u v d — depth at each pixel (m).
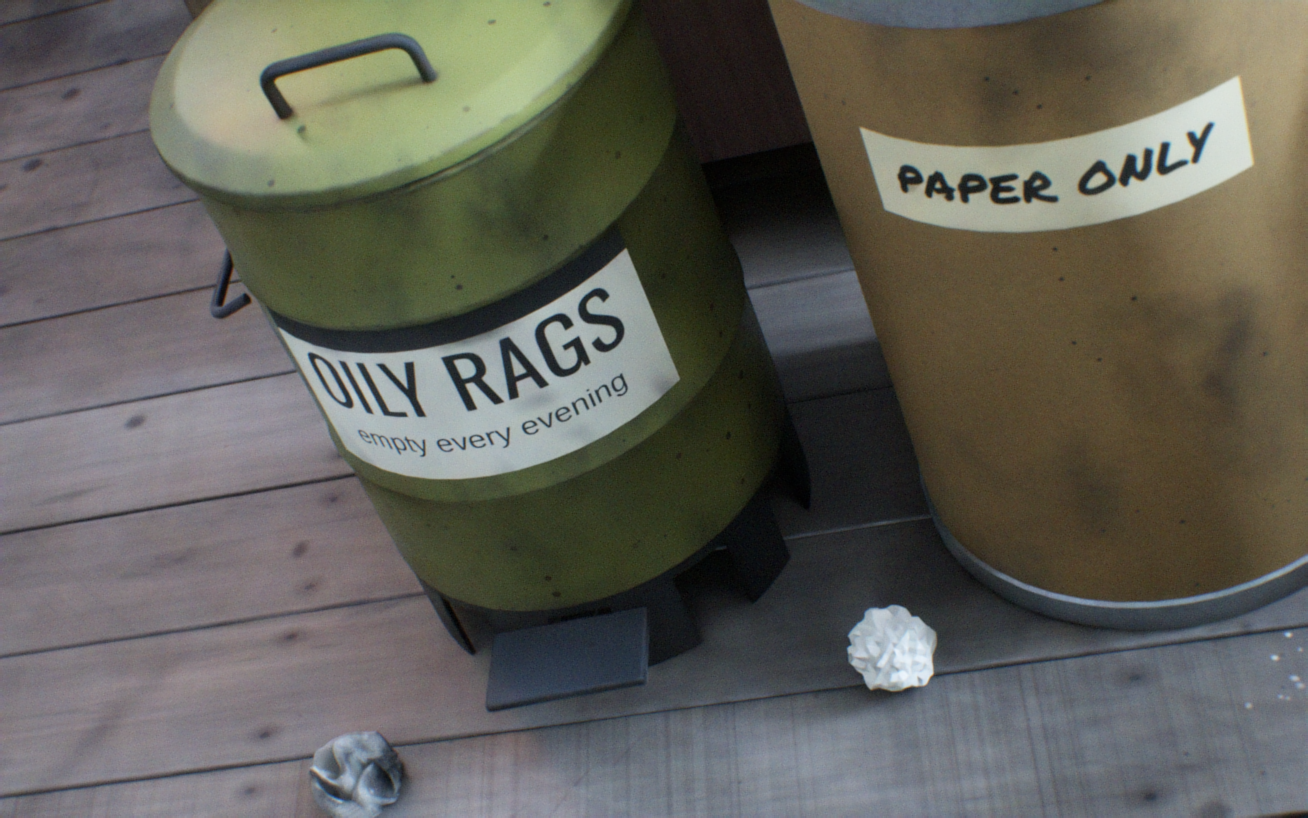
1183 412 1.298
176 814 1.577
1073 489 1.357
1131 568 1.393
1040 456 1.347
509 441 1.388
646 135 1.346
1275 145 1.201
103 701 1.685
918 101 1.181
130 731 1.652
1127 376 1.279
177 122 1.337
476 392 1.360
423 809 1.509
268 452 1.841
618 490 1.433
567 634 1.472
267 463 1.831
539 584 1.479
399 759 1.549
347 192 1.249
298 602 1.698
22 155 2.325
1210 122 1.170
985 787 1.381
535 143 1.273
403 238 1.281
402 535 1.513
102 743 1.652
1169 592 1.403
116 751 1.642
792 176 1.891
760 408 1.510
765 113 1.731
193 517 1.810
